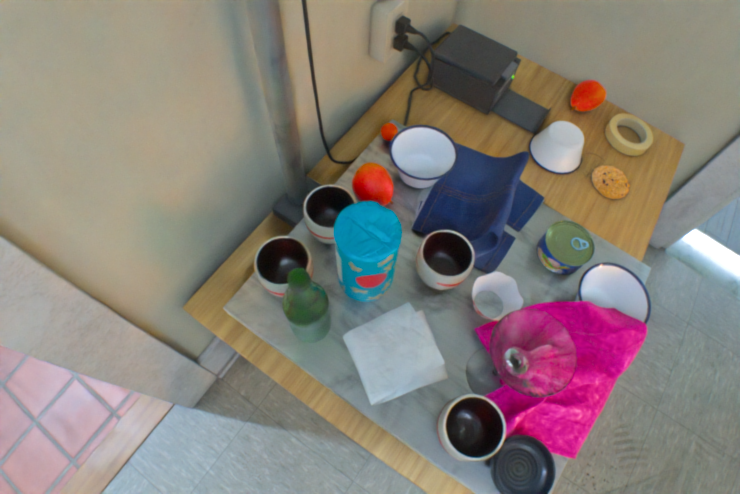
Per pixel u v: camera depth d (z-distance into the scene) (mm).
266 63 526
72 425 1065
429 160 852
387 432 708
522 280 753
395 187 825
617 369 649
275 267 728
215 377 1126
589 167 966
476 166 848
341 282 702
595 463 1087
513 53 972
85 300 554
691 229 1253
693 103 977
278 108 597
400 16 830
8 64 334
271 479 1043
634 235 894
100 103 440
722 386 1184
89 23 379
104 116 453
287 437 1088
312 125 868
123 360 709
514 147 980
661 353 1223
